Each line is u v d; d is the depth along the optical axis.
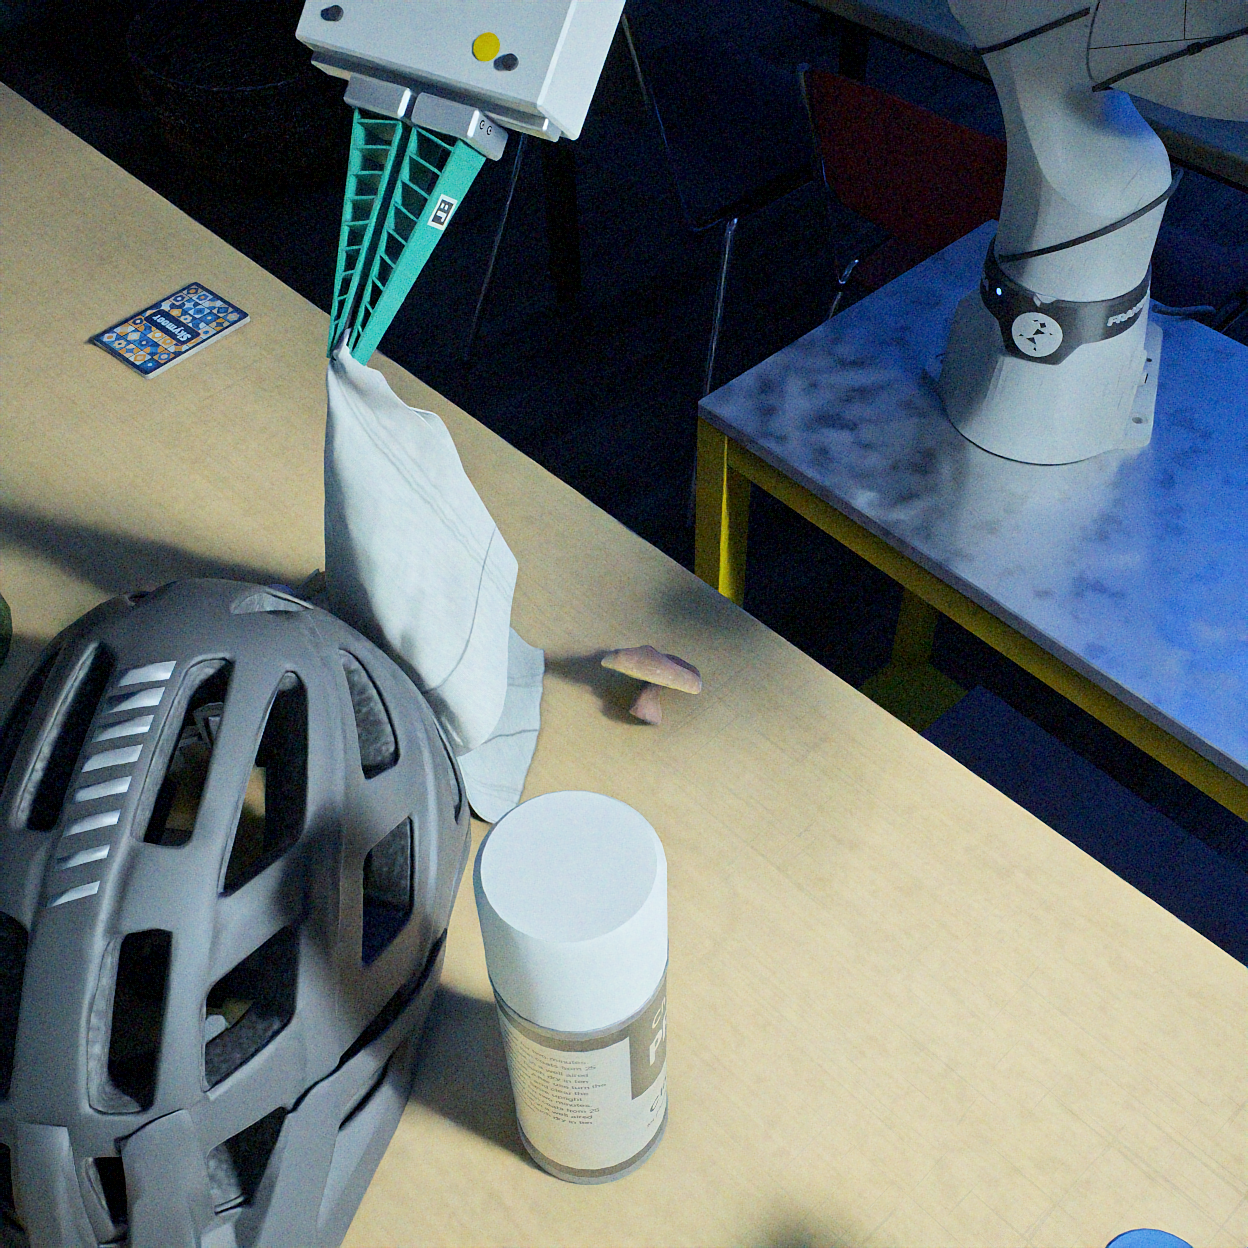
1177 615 1.000
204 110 2.570
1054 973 0.657
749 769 0.737
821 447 1.123
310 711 0.571
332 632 0.614
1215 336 1.206
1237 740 0.927
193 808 0.728
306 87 2.563
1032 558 1.039
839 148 1.542
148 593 0.637
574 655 0.790
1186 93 0.866
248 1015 0.560
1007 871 0.694
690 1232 0.584
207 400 0.943
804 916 0.680
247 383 0.953
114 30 2.854
